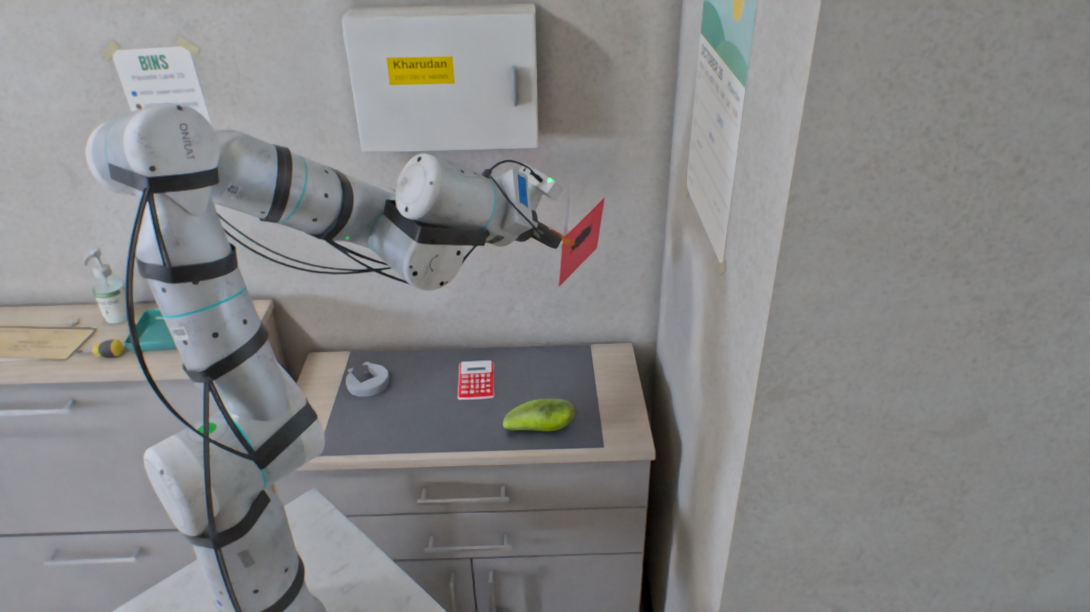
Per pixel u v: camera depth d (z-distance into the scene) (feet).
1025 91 2.622
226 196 3.296
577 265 4.833
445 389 5.461
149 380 2.693
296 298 5.671
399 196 3.666
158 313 5.387
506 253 5.513
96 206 5.237
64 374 4.887
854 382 3.288
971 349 3.209
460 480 5.030
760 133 3.127
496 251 5.502
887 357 3.220
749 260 3.338
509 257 5.531
